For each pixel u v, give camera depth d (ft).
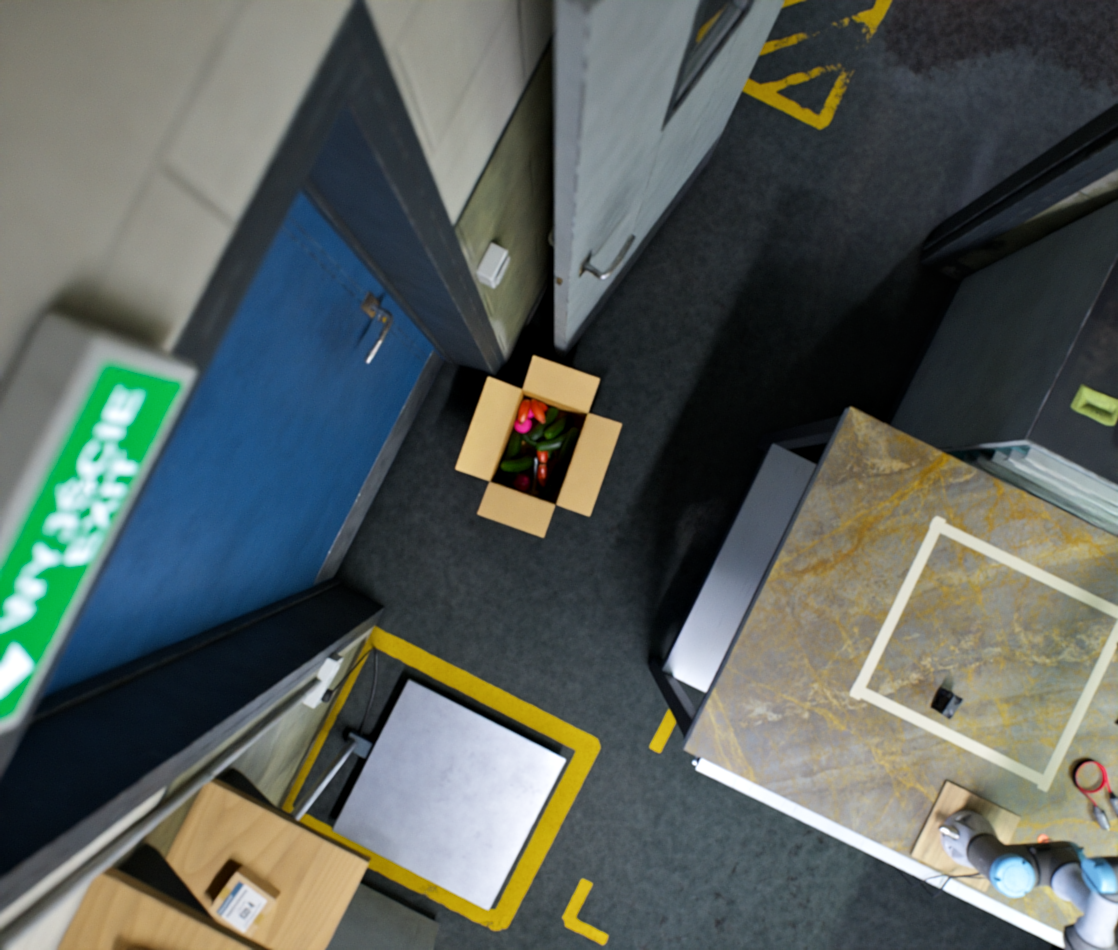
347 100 2.427
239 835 4.936
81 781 3.484
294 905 4.931
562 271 5.511
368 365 6.409
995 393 6.848
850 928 9.074
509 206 5.286
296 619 7.115
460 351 7.766
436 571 9.122
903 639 6.289
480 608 9.117
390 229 3.908
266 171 2.191
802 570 6.296
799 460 8.365
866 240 9.168
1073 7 9.201
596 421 8.328
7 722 2.011
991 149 9.181
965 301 8.511
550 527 9.128
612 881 9.080
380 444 8.130
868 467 6.306
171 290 2.045
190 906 4.053
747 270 9.164
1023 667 6.287
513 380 9.148
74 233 1.619
